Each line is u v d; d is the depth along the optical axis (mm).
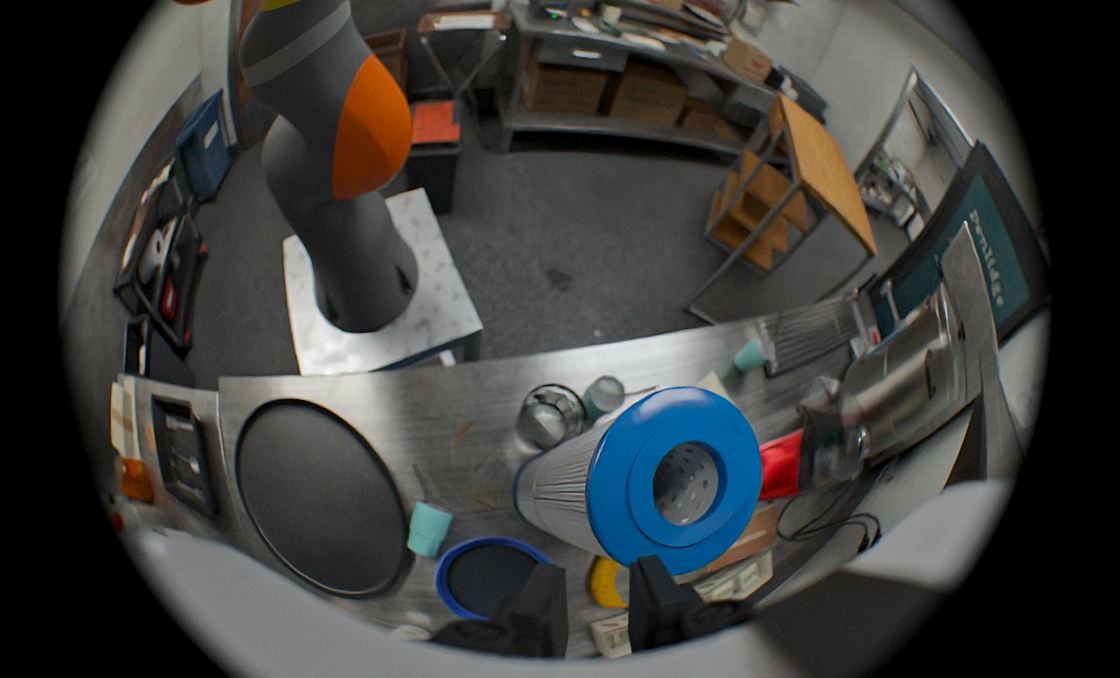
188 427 340
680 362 651
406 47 1599
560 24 1440
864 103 1638
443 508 456
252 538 286
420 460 484
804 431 449
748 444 209
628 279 1848
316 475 417
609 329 1695
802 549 463
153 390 290
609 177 2179
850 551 299
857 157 2008
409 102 2029
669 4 1604
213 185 1405
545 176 2066
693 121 2234
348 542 377
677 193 2262
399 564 384
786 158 2718
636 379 618
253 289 1359
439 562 386
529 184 2010
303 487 397
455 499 468
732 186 2052
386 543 398
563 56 1527
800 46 1859
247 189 1601
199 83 707
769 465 504
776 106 1521
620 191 2139
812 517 530
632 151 2368
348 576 340
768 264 2082
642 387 614
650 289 1850
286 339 1316
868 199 3119
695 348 672
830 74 1909
